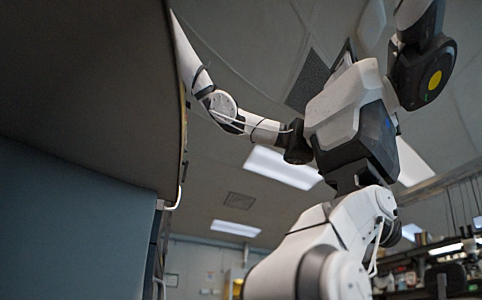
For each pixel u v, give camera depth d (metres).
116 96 0.287
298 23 1.317
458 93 1.701
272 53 1.440
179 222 4.144
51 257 0.371
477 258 1.516
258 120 0.593
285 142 0.681
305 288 0.249
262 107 1.832
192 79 0.484
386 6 1.273
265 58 1.466
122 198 0.441
